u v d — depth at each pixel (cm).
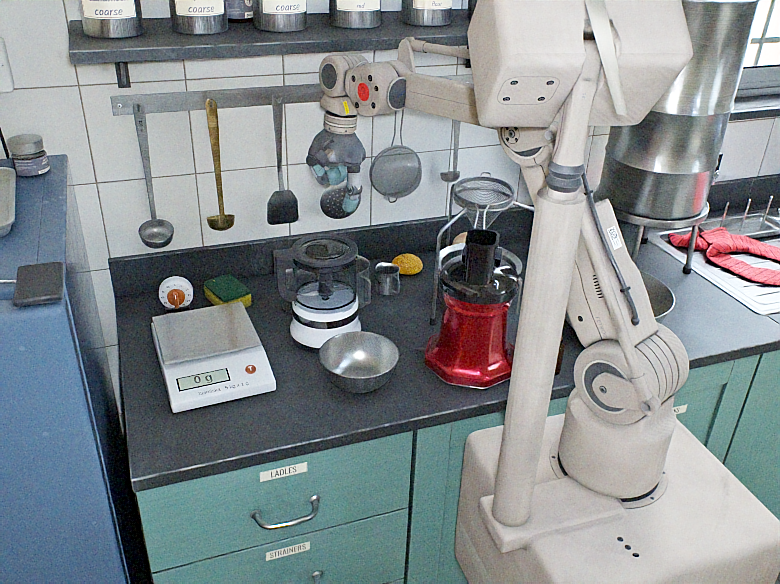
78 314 115.1
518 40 66.2
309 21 144.7
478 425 142.2
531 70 67.8
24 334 97.2
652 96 73.7
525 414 90.7
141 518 124.6
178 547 130.7
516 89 70.5
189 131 155.9
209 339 141.9
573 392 109.5
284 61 155.5
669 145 161.2
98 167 153.0
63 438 107.0
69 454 108.7
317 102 162.3
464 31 141.1
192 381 134.4
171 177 159.3
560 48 66.5
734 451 177.7
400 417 133.4
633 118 77.5
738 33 150.3
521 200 194.4
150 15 142.5
